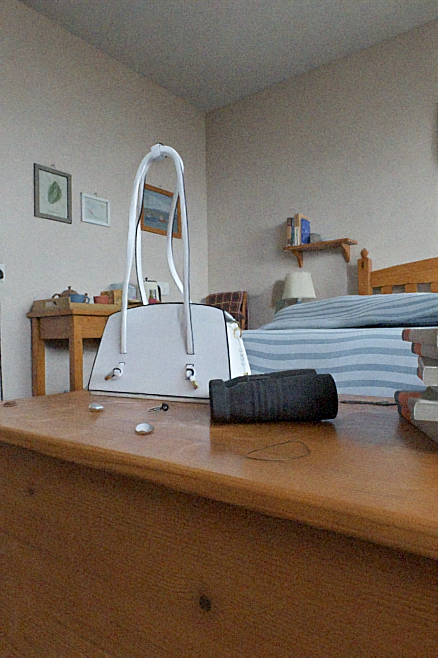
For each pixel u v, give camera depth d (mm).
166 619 406
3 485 587
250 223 3396
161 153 766
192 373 686
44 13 2504
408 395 517
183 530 394
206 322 702
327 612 312
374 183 2826
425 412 373
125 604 441
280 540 335
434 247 2614
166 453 397
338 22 2621
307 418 515
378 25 2654
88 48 2763
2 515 588
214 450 404
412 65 2688
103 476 461
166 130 3300
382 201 2796
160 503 411
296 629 327
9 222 2340
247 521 353
